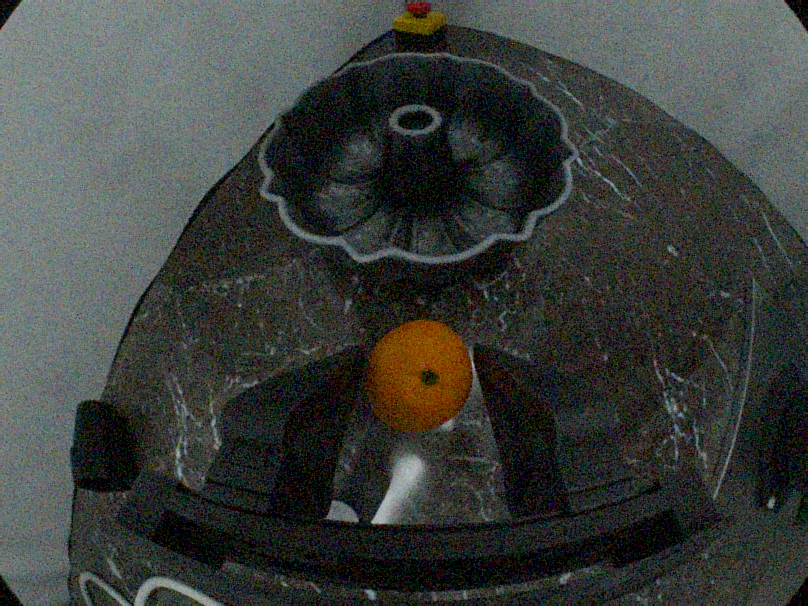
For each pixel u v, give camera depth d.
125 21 0.114
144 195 0.258
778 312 0.213
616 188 0.305
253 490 0.059
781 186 0.242
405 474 0.236
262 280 0.301
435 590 0.061
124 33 0.124
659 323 0.253
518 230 0.203
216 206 0.341
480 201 0.302
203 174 0.330
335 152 0.322
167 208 0.299
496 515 0.217
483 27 0.435
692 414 0.218
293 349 0.276
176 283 0.312
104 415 0.225
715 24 0.142
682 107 0.320
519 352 0.259
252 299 0.295
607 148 0.326
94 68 0.122
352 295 0.288
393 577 0.060
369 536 0.052
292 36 0.302
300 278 0.298
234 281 0.304
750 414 0.186
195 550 0.054
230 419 0.070
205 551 0.058
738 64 0.164
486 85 0.275
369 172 0.317
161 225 0.298
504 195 0.296
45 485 0.172
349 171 0.324
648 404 0.230
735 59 0.162
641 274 0.270
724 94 0.233
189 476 0.241
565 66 0.394
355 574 0.060
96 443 0.193
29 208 0.125
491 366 0.117
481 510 0.220
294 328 0.282
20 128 0.077
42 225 0.147
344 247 0.190
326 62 0.387
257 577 0.205
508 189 0.296
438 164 0.246
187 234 0.333
